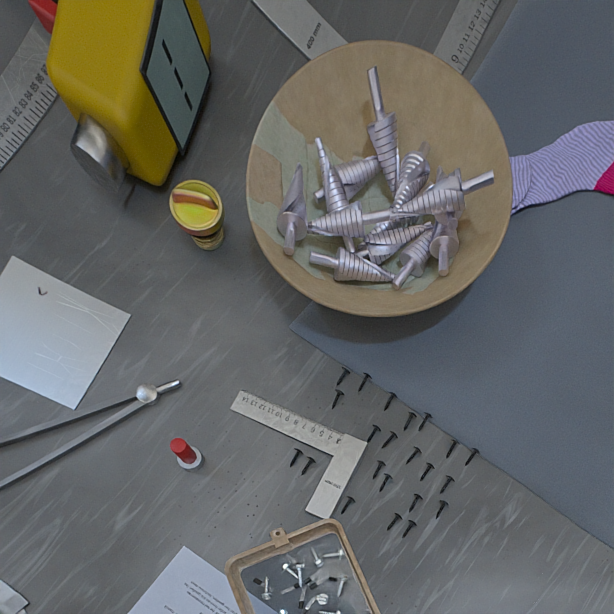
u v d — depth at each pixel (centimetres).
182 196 57.6
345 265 57.0
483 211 57.4
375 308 54.7
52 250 61.6
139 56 57.6
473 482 57.8
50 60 57.6
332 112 58.7
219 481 57.4
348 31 66.6
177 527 56.4
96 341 59.7
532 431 58.5
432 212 53.2
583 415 58.9
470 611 55.3
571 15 66.5
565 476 57.7
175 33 59.8
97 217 62.4
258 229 54.2
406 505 57.2
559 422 58.7
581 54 66.0
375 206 62.1
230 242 62.3
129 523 56.4
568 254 62.3
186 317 60.6
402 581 55.7
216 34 66.0
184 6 60.5
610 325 60.9
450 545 56.5
